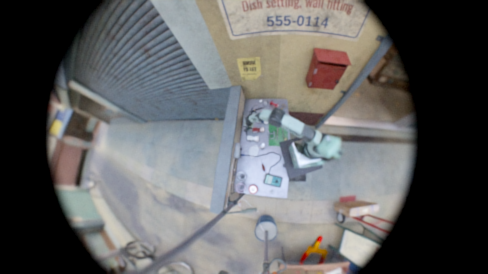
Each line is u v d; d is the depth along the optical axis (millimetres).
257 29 575
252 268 1138
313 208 1283
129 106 2206
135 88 1488
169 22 535
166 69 1113
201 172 2029
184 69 1116
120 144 3440
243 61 869
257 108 1286
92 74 1019
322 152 361
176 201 1948
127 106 2223
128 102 1997
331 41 479
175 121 2715
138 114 2687
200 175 2013
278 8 410
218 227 1575
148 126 3067
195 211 1781
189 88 1457
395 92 1172
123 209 2288
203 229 379
